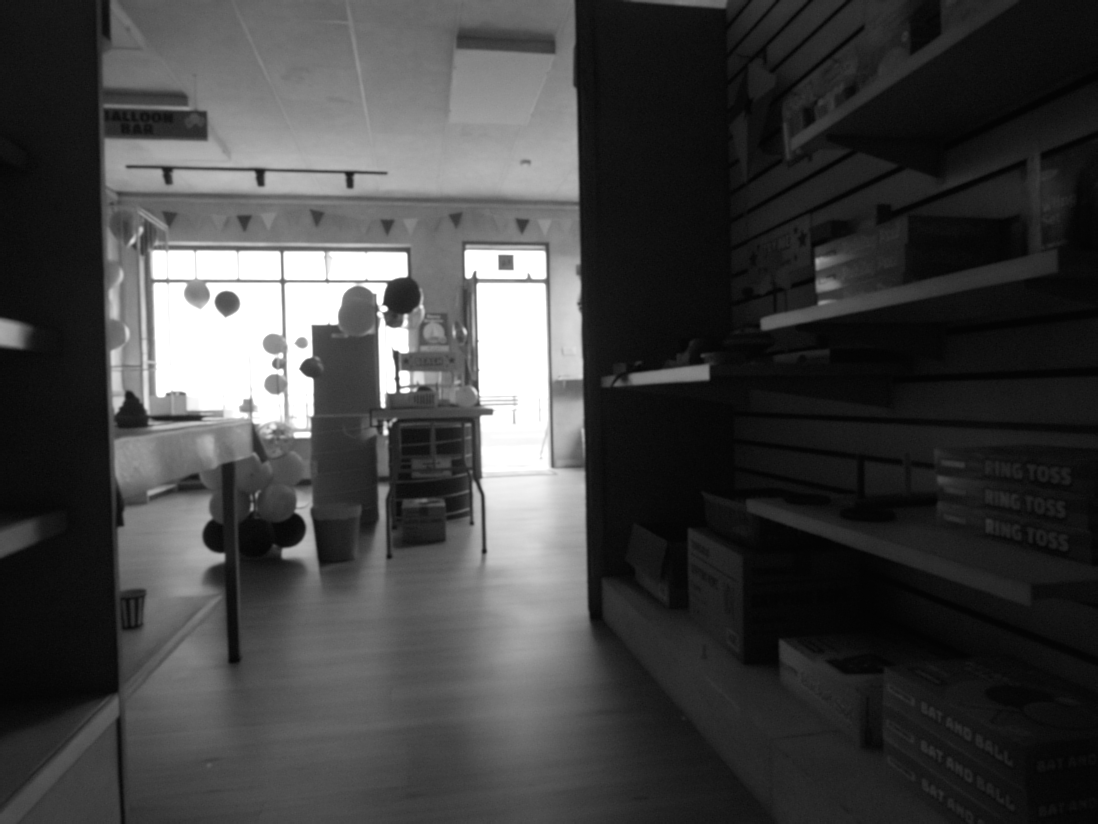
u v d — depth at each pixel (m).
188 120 4.877
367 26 4.302
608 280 2.670
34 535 1.073
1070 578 0.917
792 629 1.794
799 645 1.615
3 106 1.155
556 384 8.320
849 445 2.019
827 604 1.804
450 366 5.564
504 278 8.216
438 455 4.684
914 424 1.750
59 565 1.182
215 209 7.663
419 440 4.802
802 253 2.227
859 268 1.489
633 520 2.704
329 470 4.834
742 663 1.785
